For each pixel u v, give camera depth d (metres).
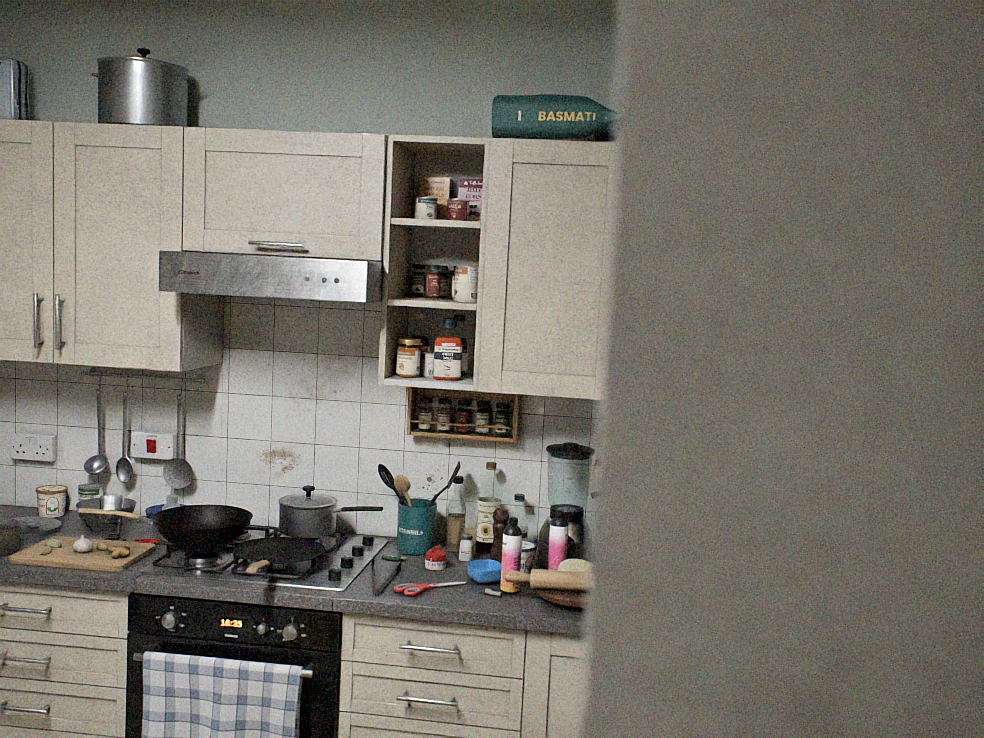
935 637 0.611
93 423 3.334
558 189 2.740
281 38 3.124
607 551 0.648
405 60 3.078
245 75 3.152
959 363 0.593
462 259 3.109
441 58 3.062
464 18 3.040
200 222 2.885
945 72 0.580
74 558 2.802
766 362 0.616
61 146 2.920
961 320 0.590
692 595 0.639
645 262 0.625
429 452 3.185
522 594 2.728
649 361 0.630
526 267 2.774
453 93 3.067
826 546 0.619
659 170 0.618
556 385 2.790
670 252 0.621
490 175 2.756
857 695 0.624
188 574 2.744
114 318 2.958
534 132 2.756
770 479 0.622
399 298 2.944
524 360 2.801
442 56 3.061
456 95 3.067
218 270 2.741
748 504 0.626
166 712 2.658
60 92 3.241
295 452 3.247
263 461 3.266
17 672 2.803
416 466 3.196
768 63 0.599
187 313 2.964
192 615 2.689
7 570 2.748
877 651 0.618
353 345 3.184
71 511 3.362
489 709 2.630
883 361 0.601
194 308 3.010
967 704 0.611
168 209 2.895
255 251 2.872
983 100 0.577
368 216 2.815
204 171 2.869
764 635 0.632
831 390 0.609
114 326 2.960
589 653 0.657
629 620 0.649
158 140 2.878
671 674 0.647
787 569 0.625
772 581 0.628
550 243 2.758
